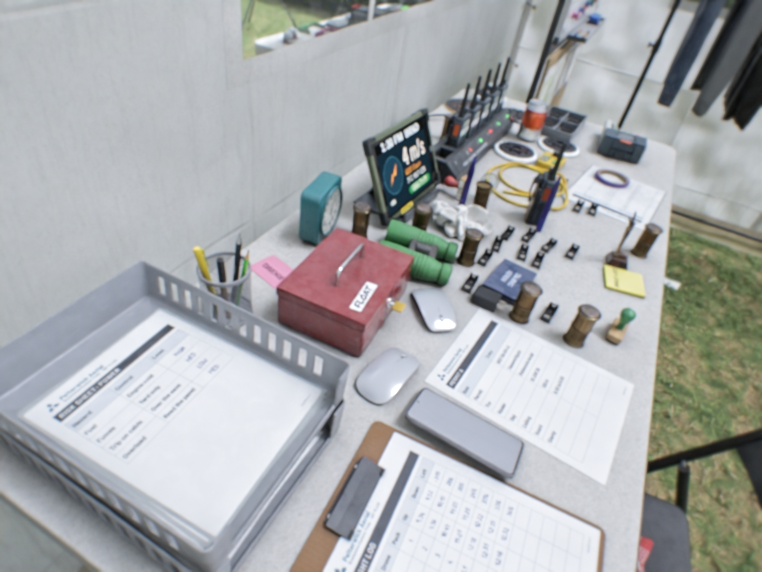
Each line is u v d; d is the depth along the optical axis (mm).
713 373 1906
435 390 752
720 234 2699
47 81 602
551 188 1087
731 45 1865
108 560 525
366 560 552
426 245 957
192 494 517
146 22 688
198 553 430
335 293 772
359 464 631
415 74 1624
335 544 562
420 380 763
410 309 884
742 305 2289
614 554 596
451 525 594
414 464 649
